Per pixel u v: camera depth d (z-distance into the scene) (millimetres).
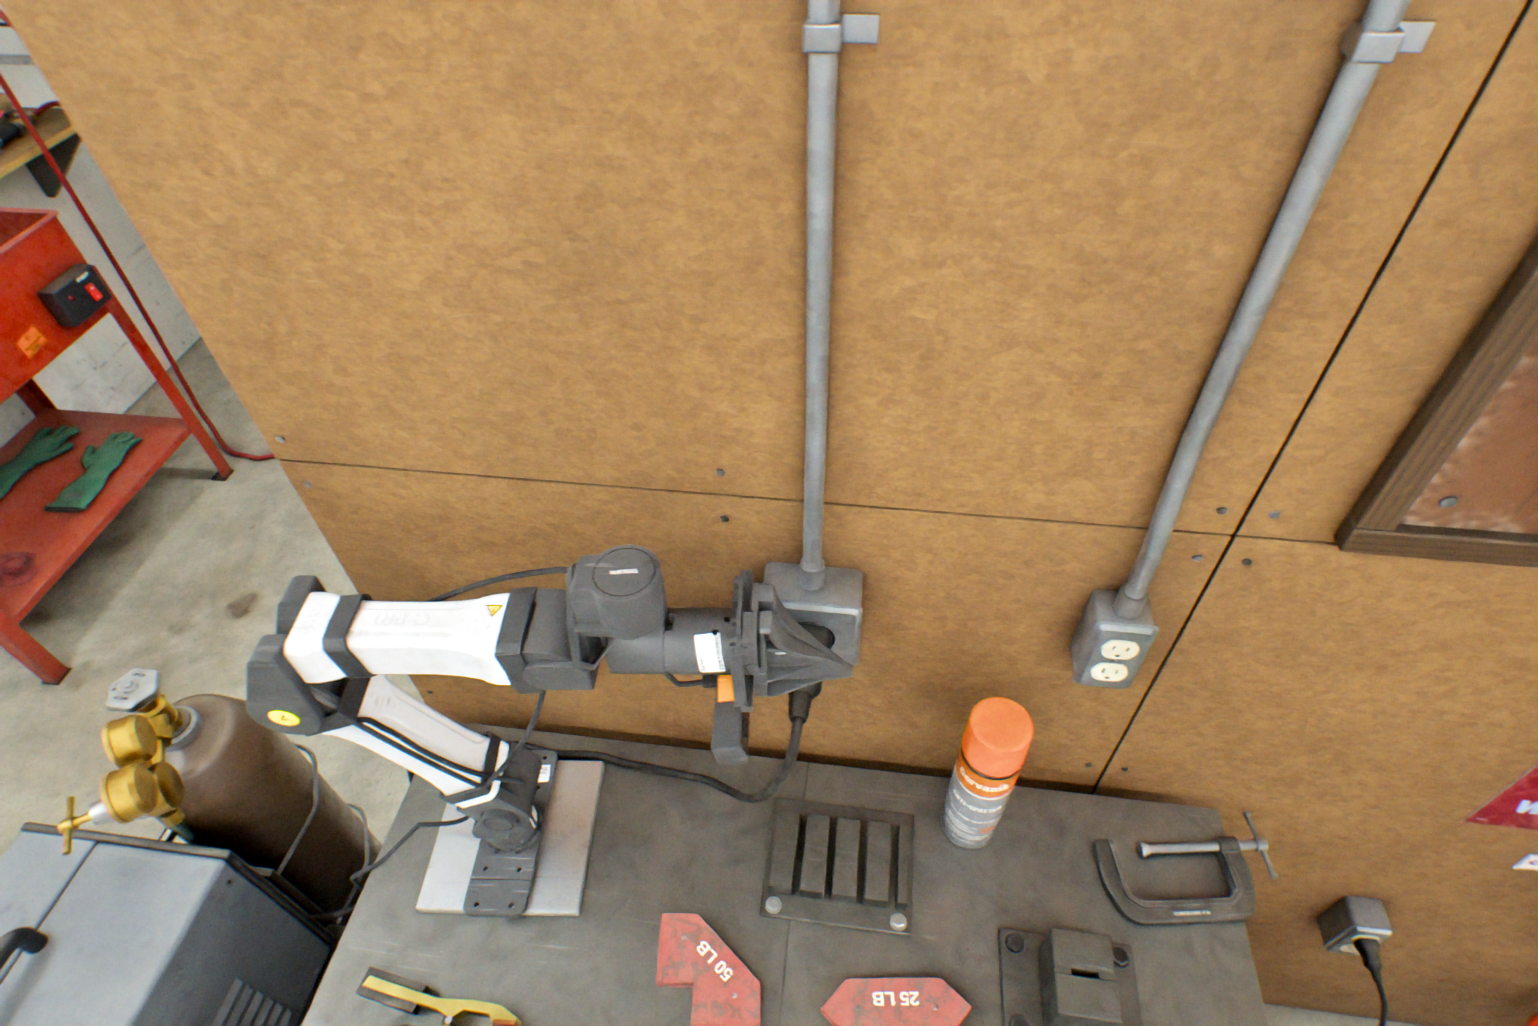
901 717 1064
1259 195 545
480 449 817
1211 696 942
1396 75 486
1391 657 852
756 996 898
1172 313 613
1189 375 649
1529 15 457
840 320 656
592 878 1003
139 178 651
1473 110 494
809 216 581
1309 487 711
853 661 893
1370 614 812
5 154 2289
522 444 804
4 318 2011
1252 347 624
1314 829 1123
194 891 1010
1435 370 617
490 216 633
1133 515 761
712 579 914
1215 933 942
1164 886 978
